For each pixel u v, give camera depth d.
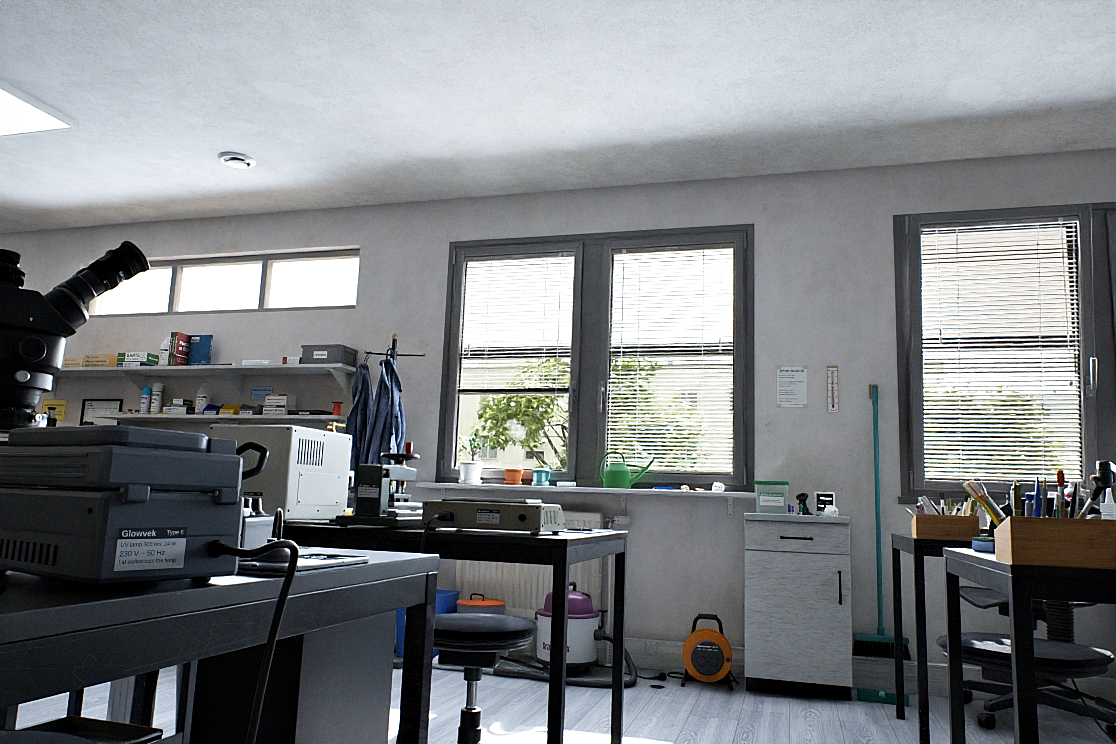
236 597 0.685
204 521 0.662
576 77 3.414
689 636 3.814
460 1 2.921
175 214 5.309
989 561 1.545
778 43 3.111
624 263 4.461
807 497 3.732
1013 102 3.487
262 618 0.723
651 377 4.313
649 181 4.482
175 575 0.639
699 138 3.937
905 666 3.732
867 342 4.042
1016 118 3.626
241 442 2.021
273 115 3.860
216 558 0.670
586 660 3.793
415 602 1.016
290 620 0.764
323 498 2.111
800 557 3.600
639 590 4.162
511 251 4.651
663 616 4.107
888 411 3.963
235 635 0.688
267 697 2.015
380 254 4.916
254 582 0.708
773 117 3.699
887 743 2.879
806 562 3.590
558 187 4.615
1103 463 2.761
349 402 4.813
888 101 3.518
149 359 5.083
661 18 2.979
